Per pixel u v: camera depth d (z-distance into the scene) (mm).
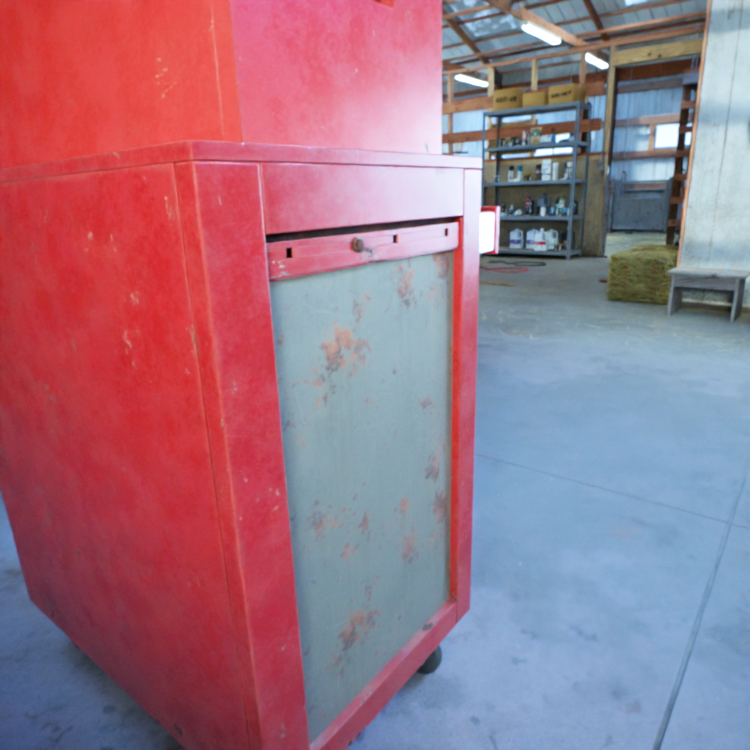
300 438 599
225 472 515
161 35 505
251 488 536
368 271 643
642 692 972
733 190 3669
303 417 598
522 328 3586
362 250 615
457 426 856
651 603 1181
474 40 11072
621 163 11292
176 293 490
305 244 546
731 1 3421
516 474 1745
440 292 773
